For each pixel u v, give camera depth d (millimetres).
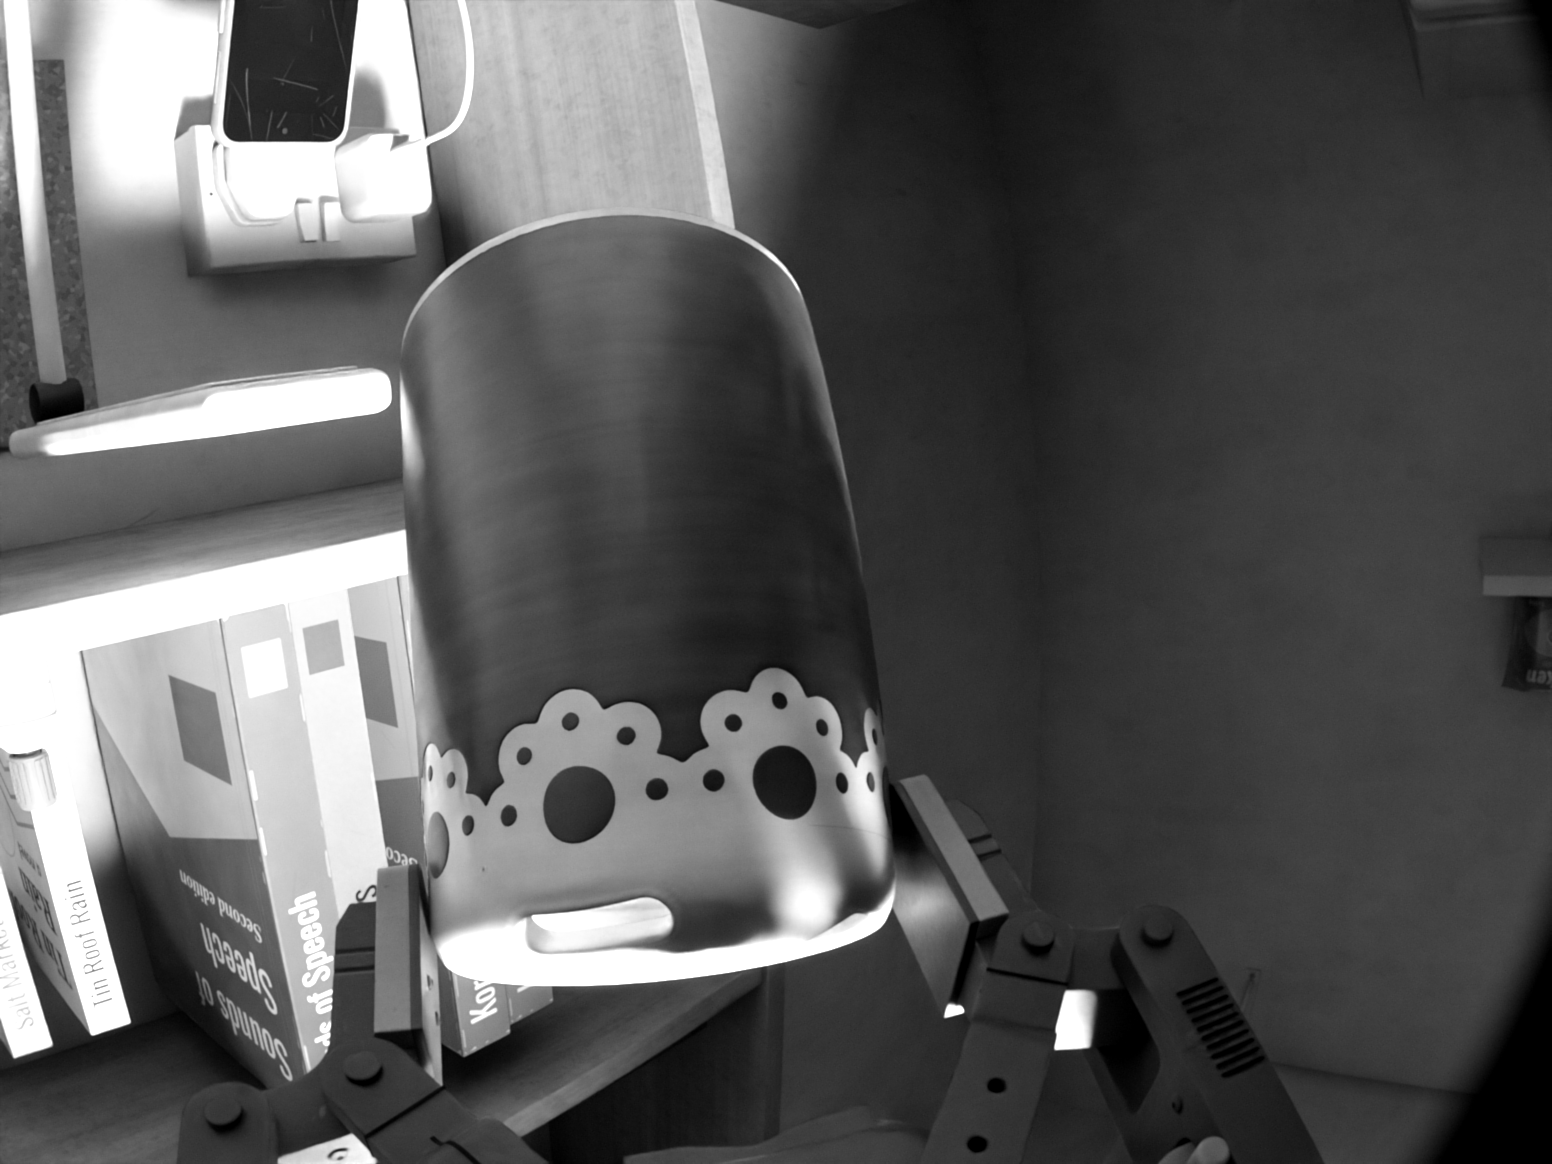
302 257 649
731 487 160
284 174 614
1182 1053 98
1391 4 763
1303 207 938
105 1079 542
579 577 156
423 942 156
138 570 419
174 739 480
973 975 133
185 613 389
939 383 1154
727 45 939
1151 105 1082
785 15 860
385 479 705
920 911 151
